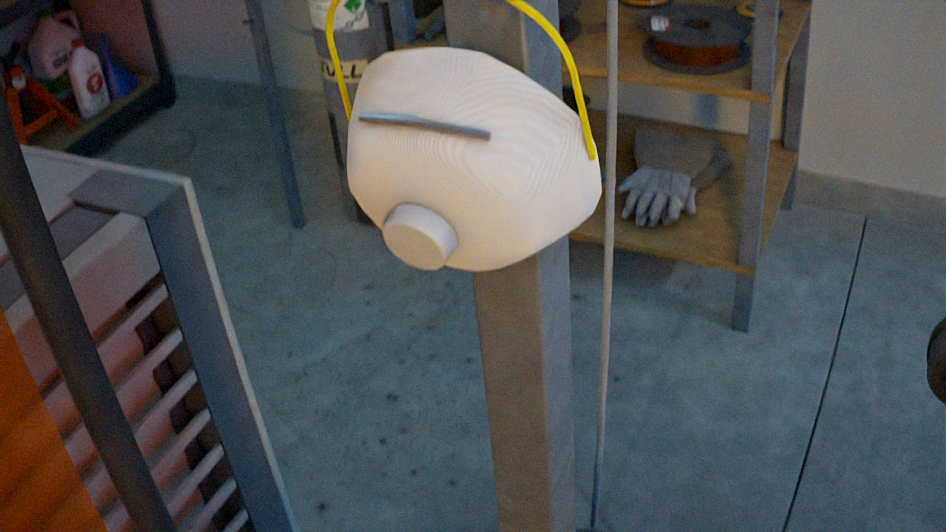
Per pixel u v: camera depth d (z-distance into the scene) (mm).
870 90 1977
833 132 2078
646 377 1806
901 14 1845
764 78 1549
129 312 707
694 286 2007
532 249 418
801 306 1925
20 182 392
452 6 424
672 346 1867
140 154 2697
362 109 414
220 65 2801
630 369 1827
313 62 2637
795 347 1830
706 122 2215
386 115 395
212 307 790
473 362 1882
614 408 1750
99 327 723
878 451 1596
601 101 2311
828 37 1954
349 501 1626
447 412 1779
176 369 801
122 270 683
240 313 2065
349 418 1787
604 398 809
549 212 406
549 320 523
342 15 1953
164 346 746
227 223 2355
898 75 1926
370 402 1816
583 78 2295
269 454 912
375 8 1833
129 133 2815
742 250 1768
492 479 1641
